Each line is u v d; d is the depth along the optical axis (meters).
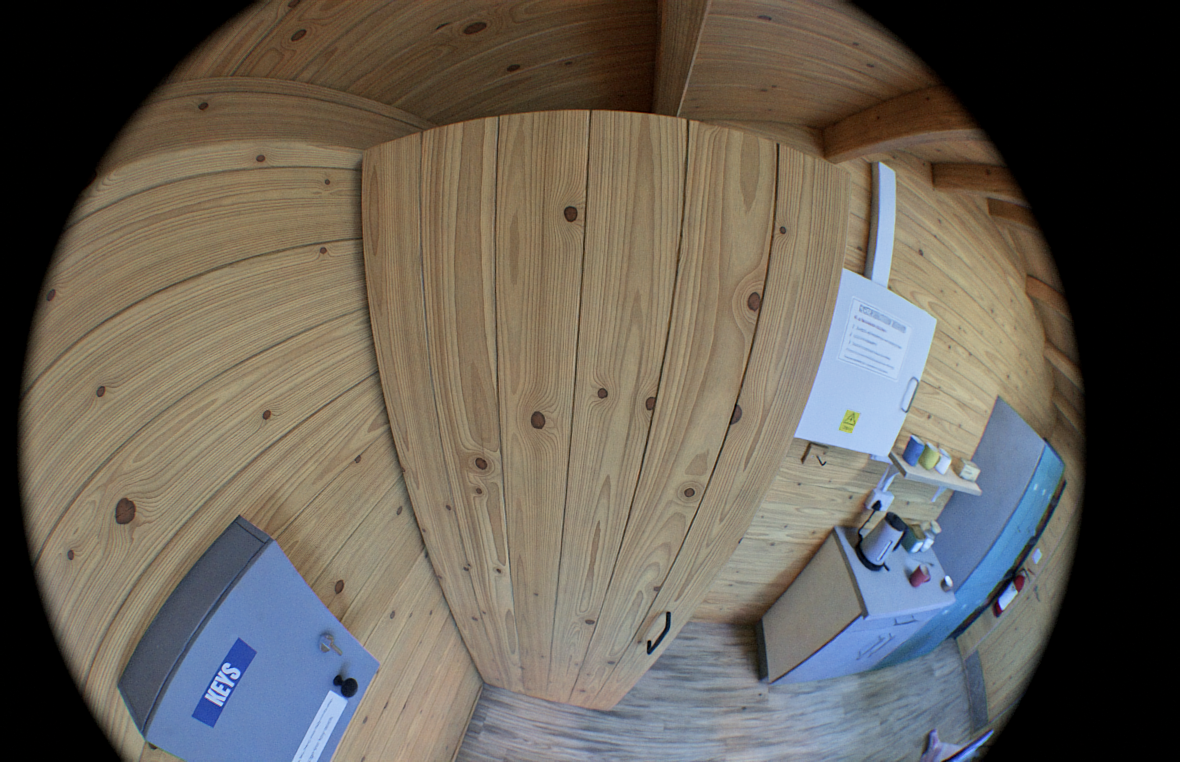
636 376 0.385
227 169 0.129
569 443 0.461
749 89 0.322
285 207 0.231
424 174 0.295
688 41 0.142
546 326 0.377
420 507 0.623
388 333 0.428
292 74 0.107
